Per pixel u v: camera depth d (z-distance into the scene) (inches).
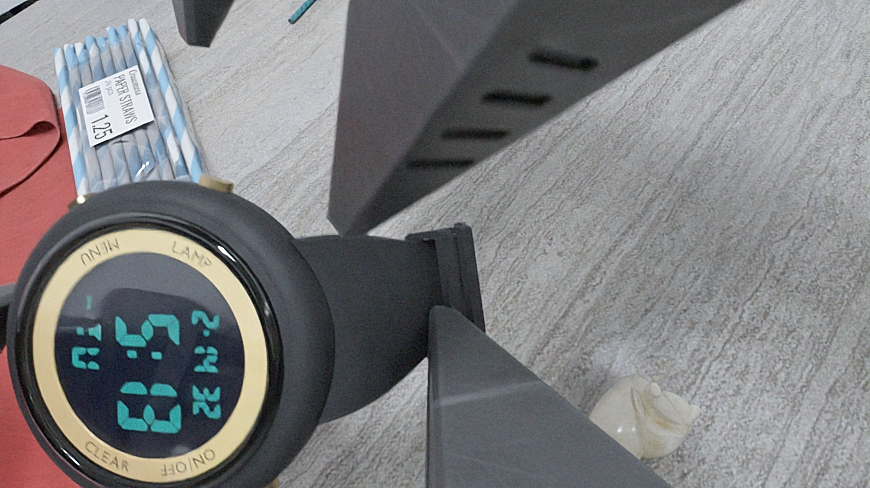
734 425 6.99
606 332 7.84
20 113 11.38
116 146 9.95
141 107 10.31
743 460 6.77
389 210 2.04
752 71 10.20
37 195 10.44
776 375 7.26
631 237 8.61
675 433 6.27
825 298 7.75
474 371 2.97
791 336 7.52
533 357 7.76
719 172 9.08
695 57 10.55
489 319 8.14
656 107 9.98
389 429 7.44
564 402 2.73
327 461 7.31
